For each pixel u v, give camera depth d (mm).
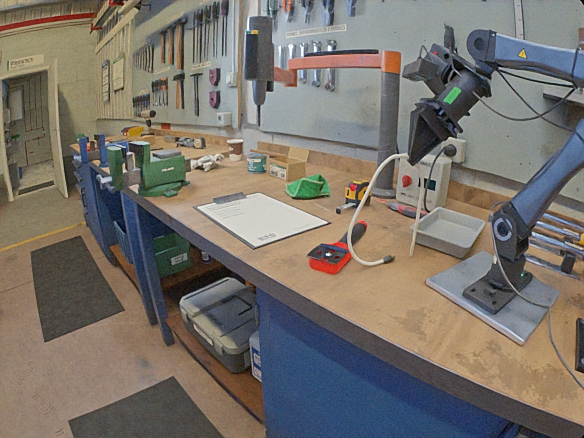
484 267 546
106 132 4114
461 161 904
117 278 2062
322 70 1233
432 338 397
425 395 409
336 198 965
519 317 394
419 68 427
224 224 758
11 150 4295
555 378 276
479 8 709
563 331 356
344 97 1199
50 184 4584
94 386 1158
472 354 356
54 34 3459
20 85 5825
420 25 880
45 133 6901
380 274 563
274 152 1573
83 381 1168
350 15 1055
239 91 1665
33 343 1305
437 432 402
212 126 1952
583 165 295
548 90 579
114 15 3201
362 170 1238
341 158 1295
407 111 1029
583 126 279
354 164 1257
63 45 3666
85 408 1025
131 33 2770
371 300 490
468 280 507
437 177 827
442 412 389
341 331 463
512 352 344
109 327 1574
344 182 1137
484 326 406
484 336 385
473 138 883
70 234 2710
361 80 1122
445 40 809
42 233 2697
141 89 2680
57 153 3705
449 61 473
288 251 645
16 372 1069
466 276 520
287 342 633
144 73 2561
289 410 719
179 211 847
